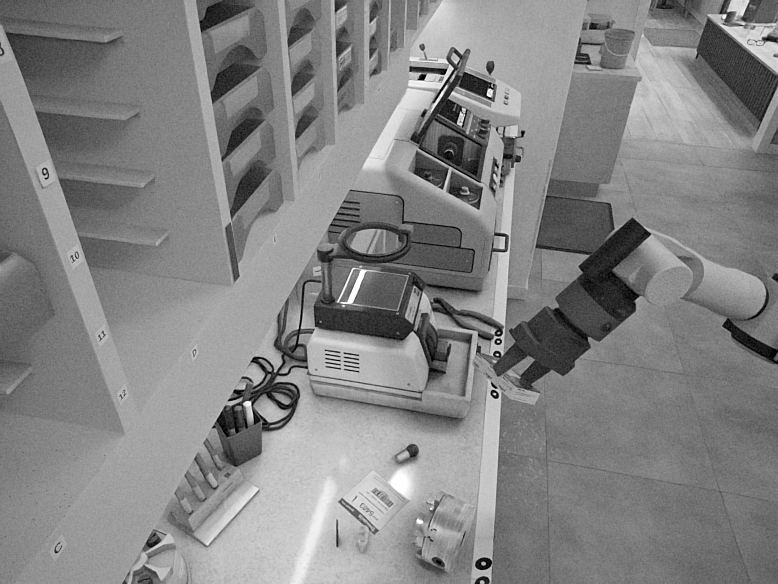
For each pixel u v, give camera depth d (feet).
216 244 1.874
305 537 3.020
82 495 1.317
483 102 6.037
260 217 2.357
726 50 19.298
